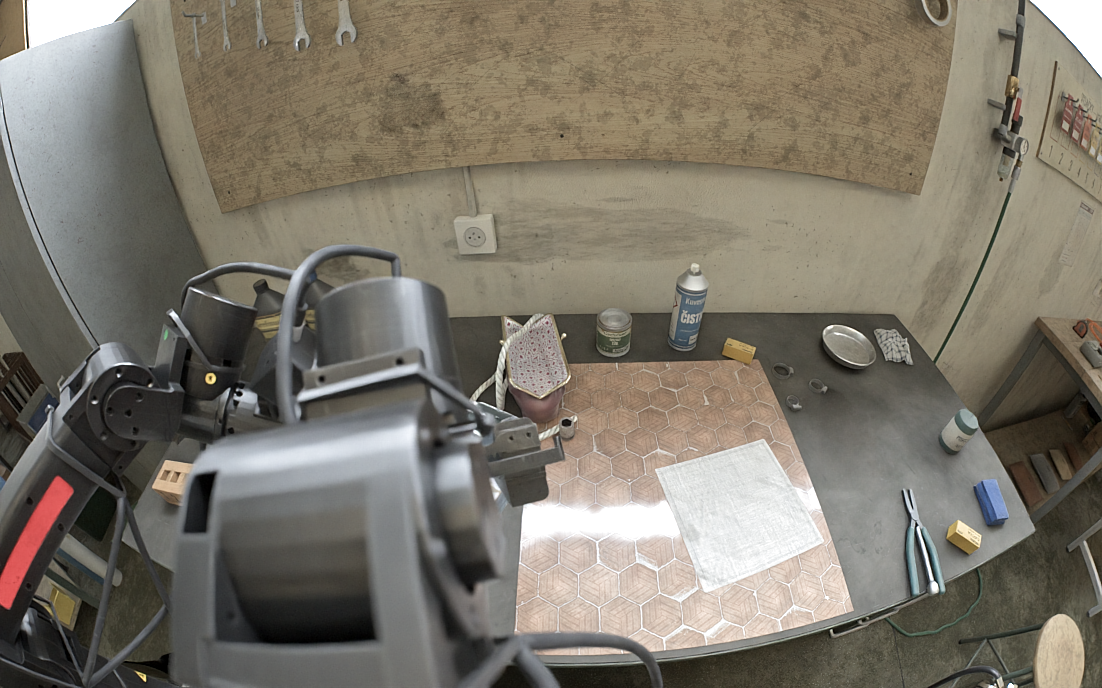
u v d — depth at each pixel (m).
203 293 0.199
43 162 0.243
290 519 0.058
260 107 0.587
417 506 0.062
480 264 0.907
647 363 0.831
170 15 0.387
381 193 0.780
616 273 0.924
